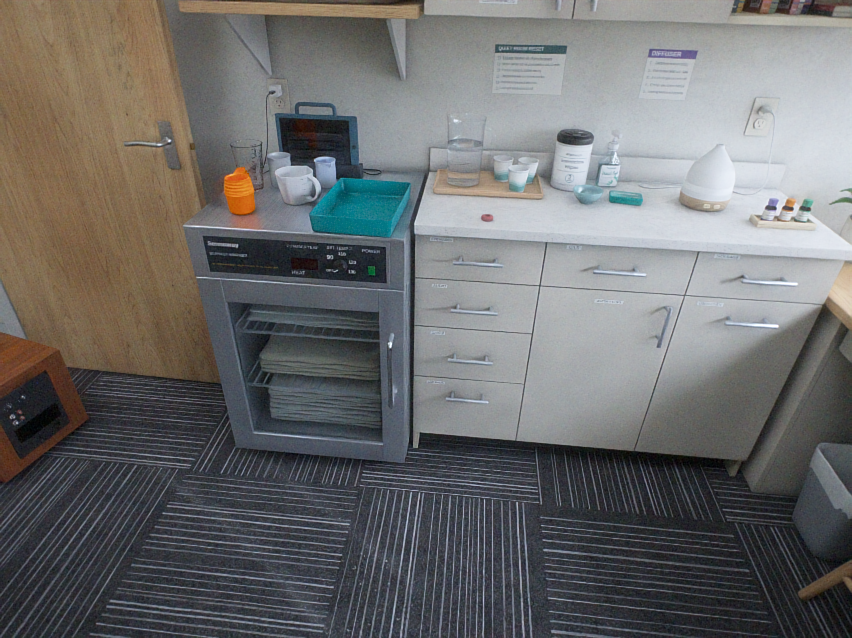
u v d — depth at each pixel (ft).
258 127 6.099
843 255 4.583
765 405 5.608
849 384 5.191
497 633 4.743
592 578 5.190
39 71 5.454
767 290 4.914
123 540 5.437
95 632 4.685
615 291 5.080
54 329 7.341
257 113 6.016
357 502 5.877
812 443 5.626
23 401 5.902
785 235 4.779
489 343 5.544
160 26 5.065
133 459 6.326
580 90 5.552
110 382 7.477
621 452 6.525
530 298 5.211
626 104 5.579
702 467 6.388
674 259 4.845
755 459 6.071
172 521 5.633
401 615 4.859
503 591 5.065
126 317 7.048
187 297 6.734
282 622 4.787
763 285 4.892
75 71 5.404
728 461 6.335
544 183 5.832
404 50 5.441
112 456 6.358
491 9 4.360
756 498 6.024
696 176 5.146
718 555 5.422
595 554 5.405
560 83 5.534
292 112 5.971
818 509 5.322
